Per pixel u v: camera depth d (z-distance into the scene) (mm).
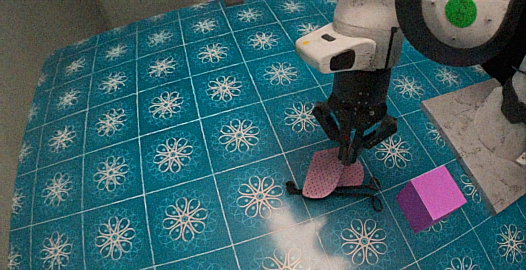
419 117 601
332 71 304
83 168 555
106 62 753
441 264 422
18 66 755
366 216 483
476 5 157
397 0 205
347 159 440
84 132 610
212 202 509
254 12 850
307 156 557
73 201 511
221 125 606
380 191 508
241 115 619
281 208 499
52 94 694
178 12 877
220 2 897
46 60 793
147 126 612
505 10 153
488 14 157
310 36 329
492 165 503
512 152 489
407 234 458
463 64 201
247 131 595
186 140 587
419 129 583
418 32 198
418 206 429
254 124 604
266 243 464
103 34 841
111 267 439
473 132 552
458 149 529
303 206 499
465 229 452
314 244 460
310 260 445
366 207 492
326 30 329
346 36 305
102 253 452
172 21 848
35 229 472
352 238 462
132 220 490
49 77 739
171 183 532
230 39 774
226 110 629
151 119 623
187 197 515
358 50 297
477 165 506
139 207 505
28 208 498
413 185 431
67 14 1201
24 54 798
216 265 444
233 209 500
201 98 652
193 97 655
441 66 697
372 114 376
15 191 521
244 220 488
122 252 455
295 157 556
